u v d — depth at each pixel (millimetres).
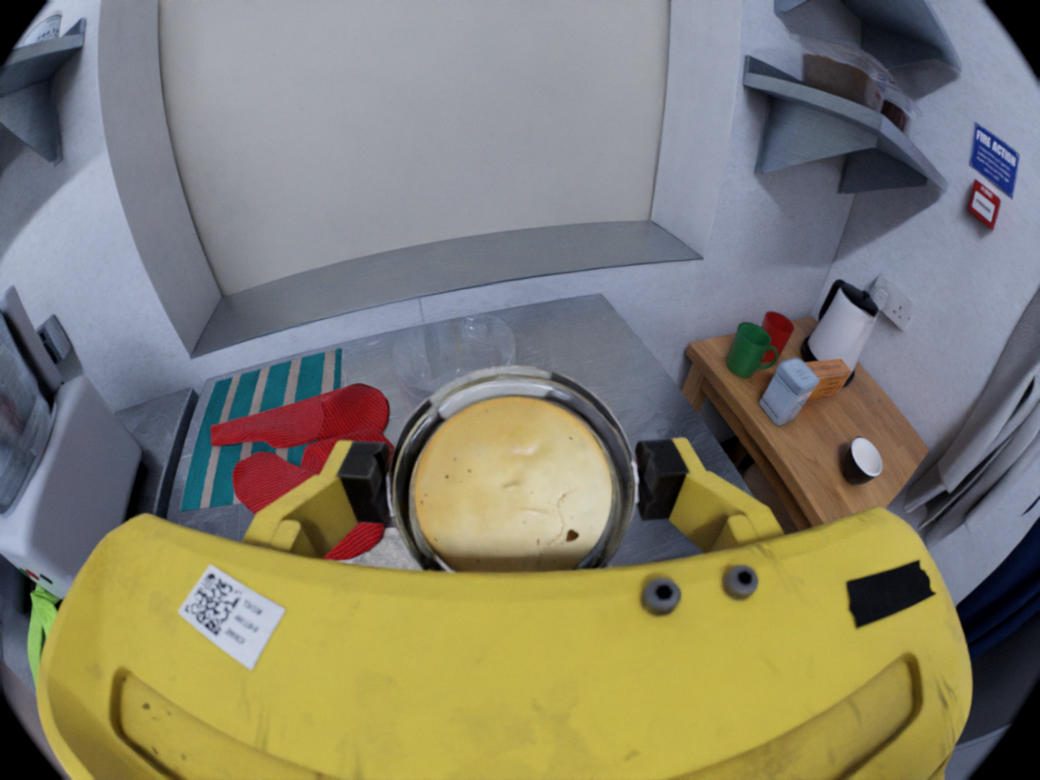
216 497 364
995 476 263
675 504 93
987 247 272
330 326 557
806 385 563
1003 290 251
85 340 352
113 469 286
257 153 487
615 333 583
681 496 91
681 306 761
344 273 641
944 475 414
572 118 627
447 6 408
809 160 429
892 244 584
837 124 337
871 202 606
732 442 1399
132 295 368
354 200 627
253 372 530
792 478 557
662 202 751
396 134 564
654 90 605
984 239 274
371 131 545
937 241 431
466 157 637
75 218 226
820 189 618
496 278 602
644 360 538
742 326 723
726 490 81
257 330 526
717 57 422
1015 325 228
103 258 300
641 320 755
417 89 515
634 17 474
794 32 330
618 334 581
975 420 360
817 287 874
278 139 487
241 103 405
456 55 486
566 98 593
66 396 218
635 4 450
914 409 605
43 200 156
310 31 364
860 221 668
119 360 417
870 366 756
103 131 179
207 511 349
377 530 342
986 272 296
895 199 522
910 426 598
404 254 682
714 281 736
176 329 447
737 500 77
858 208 658
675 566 56
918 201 449
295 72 411
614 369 525
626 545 345
